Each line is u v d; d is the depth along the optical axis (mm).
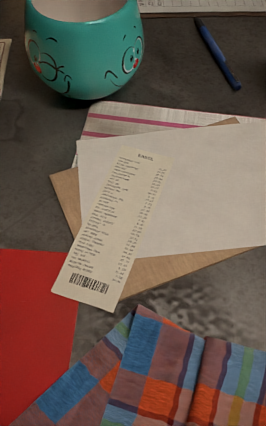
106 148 442
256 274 372
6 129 466
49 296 361
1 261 379
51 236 394
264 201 404
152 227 391
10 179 430
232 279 370
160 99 489
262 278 370
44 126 468
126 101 488
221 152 437
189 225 392
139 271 369
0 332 345
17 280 369
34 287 365
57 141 456
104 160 432
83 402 317
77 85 432
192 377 319
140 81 505
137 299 360
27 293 362
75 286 363
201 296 361
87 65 414
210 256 376
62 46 402
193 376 320
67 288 363
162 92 495
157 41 545
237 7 575
